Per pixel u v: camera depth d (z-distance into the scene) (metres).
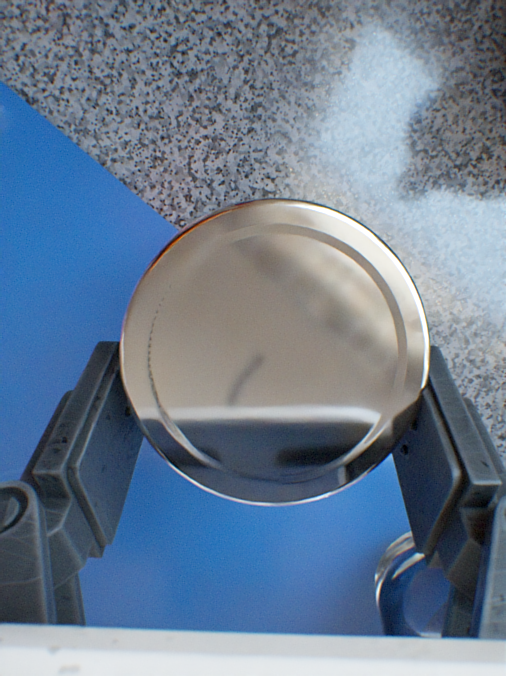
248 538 0.200
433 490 0.086
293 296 0.090
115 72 0.179
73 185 0.181
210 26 0.178
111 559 0.200
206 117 0.182
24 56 0.178
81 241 0.184
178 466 0.093
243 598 0.203
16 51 0.178
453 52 0.182
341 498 0.199
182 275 0.089
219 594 0.203
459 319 0.194
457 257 0.191
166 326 0.090
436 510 0.084
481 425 0.094
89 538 0.089
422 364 0.092
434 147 0.186
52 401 0.191
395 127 0.184
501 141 0.186
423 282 0.192
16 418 0.191
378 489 0.199
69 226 0.183
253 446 0.093
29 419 0.192
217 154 0.184
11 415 0.191
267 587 0.203
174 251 0.088
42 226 0.183
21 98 0.177
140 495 0.197
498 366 0.197
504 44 0.182
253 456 0.093
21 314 0.187
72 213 0.183
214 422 0.092
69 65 0.179
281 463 0.093
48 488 0.079
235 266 0.089
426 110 0.184
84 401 0.090
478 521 0.077
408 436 0.102
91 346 0.189
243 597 0.203
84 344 0.189
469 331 0.195
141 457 0.195
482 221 0.189
